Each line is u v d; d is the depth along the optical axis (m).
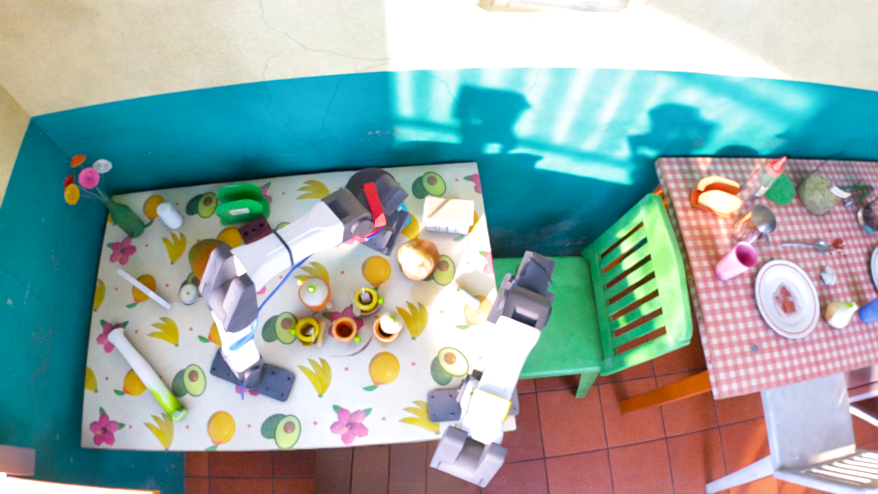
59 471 0.966
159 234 1.232
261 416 1.060
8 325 0.870
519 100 1.141
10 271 0.892
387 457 1.311
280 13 0.845
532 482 1.698
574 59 1.021
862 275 1.247
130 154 1.165
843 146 1.382
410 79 1.049
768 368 1.130
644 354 1.245
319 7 0.845
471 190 1.310
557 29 0.939
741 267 1.125
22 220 0.941
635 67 1.049
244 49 0.913
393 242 1.027
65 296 1.096
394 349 1.135
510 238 1.864
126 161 1.189
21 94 0.894
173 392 1.070
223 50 0.906
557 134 1.277
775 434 1.363
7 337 0.862
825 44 0.955
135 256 1.204
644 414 1.803
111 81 0.924
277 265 0.773
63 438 1.008
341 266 1.213
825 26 0.901
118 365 1.087
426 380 1.108
